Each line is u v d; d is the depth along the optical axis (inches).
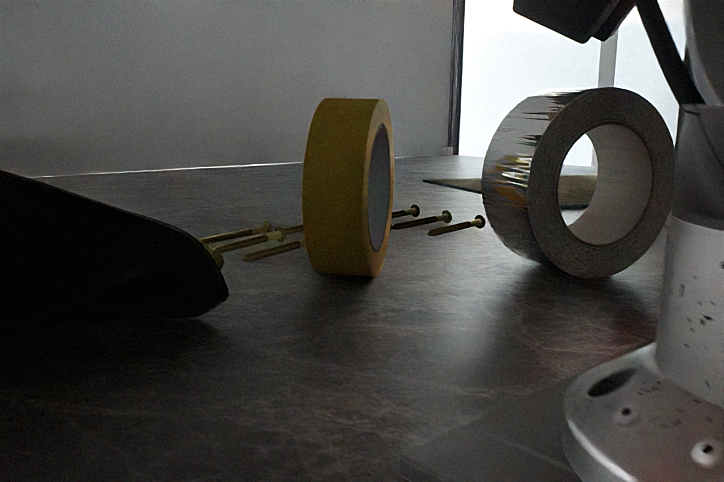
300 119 49.66
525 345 12.85
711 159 4.72
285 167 46.29
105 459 8.47
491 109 86.24
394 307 15.08
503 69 84.25
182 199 30.65
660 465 5.54
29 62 36.92
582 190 35.45
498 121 85.67
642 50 71.31
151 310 14.03
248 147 47.08
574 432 6.43
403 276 17.80
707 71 4.49
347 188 15.44
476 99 87.77
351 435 9.24
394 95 55.57
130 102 41.04
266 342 12.74
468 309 15.04
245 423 9.52
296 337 13.04
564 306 15.40
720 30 4.42
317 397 10.41
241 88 46.00
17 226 12.43
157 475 8.14
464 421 9.71
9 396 10.18
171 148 43.28
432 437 9.23
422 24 56.48
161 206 28.55
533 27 80.50
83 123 39.37
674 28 68.65
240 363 11.69
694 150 5.12
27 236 12.52
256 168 45.24
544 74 80.15
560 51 78.29
